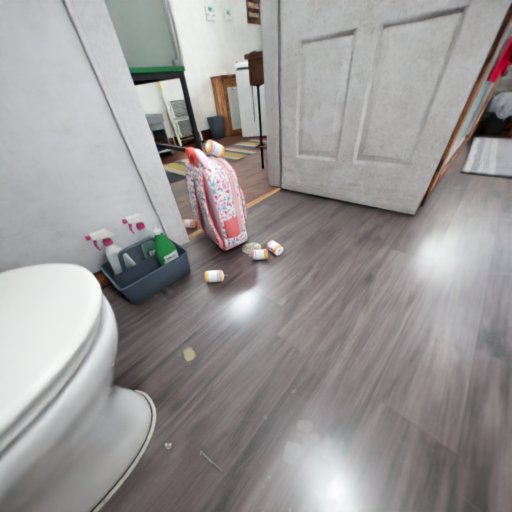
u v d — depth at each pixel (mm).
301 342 689
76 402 266
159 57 1741
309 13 1004
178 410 570
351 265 947
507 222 1098
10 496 238
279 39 1166
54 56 614
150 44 1731
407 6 823
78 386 266
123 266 862
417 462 459
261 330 735
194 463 487
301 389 585
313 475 457
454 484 431
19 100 600
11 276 365
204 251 1120
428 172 1063
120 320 817
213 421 545
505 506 405
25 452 225
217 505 435
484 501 411
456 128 1032
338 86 1093
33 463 240
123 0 1676
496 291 779
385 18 873
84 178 771
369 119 1094
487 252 940
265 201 1530
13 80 580
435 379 577
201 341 721
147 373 653
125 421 470
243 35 3342
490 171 1566
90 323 283
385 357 632
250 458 486
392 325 709
